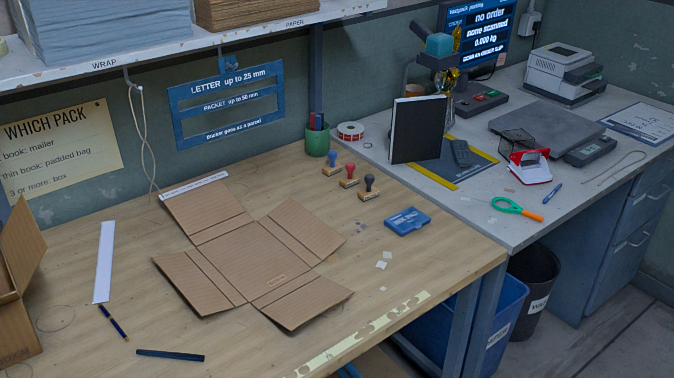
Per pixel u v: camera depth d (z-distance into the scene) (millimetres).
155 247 1401
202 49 1528
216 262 1353
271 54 1680
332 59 1844
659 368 2222
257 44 1633
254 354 1127
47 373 1079
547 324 2406
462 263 1373
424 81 2201
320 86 1790
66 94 1352
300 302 1216
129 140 1512
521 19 2417
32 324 1147
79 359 1108
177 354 1106
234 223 1480
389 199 1600
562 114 1980
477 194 1630
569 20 2441
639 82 2293
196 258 1359
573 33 2446
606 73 2390
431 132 1731
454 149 1809
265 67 1324
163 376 1078
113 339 1152
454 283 1313
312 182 1667
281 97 1393
